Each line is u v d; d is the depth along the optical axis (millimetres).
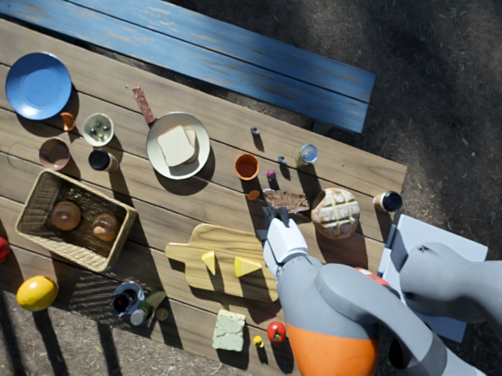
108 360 1718
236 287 1012
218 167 1045
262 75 1380
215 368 1748
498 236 1878
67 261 1003
